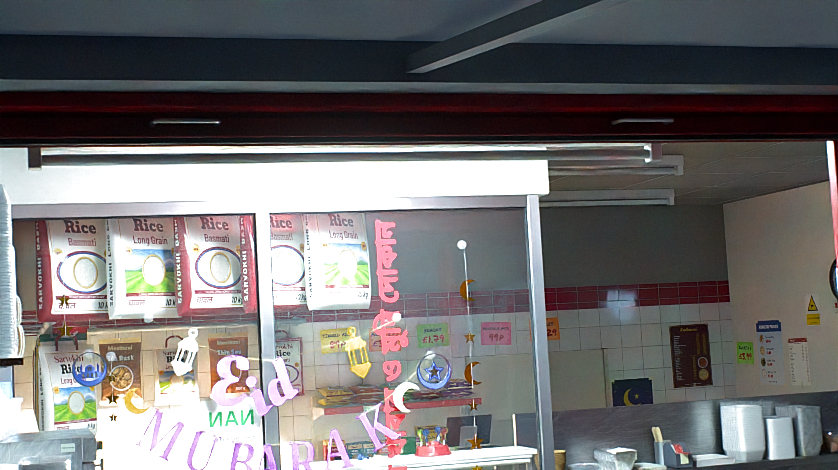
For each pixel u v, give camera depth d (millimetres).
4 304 2778
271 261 4569
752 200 8635
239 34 2615
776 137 3253
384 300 4679
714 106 3120
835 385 7812
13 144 2718
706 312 8883
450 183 4766
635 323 8721
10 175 4318
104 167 4409
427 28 2583
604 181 7211
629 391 8661
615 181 7240
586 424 5426
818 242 7937
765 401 5680
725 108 3148
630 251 8759
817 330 7972
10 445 3407
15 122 2734
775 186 7981
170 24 2449
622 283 8720
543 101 2991
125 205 4426
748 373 8742
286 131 2902
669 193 7789
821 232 7905
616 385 8637
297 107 2829
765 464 5405
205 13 2317
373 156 3108
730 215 8906
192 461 4398
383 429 4601
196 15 2339
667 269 8827
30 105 2657
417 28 2580
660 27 2643
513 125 3063
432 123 3004
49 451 3434
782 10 2432
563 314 8575
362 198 4672
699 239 8920
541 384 4804
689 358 8812
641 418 5501
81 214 4381
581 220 8676
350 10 2317
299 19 2418
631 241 8768
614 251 8725
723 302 8928
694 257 8895
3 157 4317
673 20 2541
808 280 8049
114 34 2575
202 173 4504
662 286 8804
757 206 8579
